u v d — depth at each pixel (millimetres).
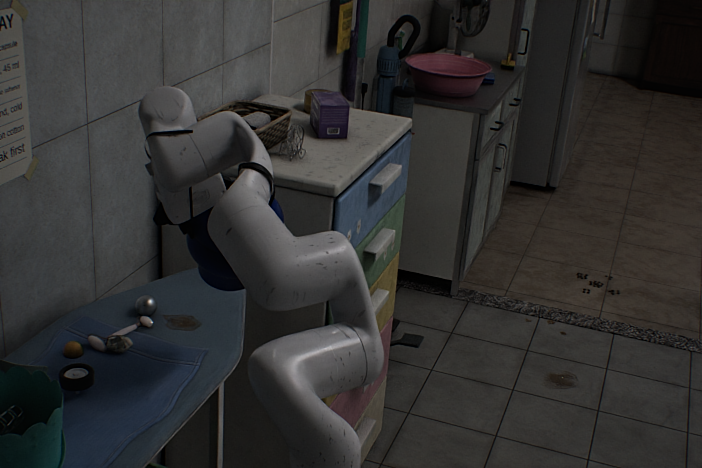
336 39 3205
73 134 1846
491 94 3813
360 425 2683
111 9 1882
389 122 2498
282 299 1102
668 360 3613
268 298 1099
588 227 4775
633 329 3811
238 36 2458
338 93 2394
